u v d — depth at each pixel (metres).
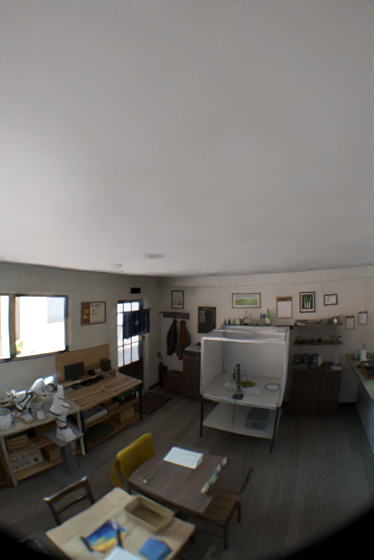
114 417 2.753
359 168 0.251
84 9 0.085
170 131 0.222
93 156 0.265
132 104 0.180
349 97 0.138
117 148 0.251
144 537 0.572
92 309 3.240
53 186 0.344
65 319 2.834
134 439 2.400
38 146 0.229
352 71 0.110
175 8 0.091
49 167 0.282
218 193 0.386
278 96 0.159
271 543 0.624
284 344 2.208
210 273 3.149
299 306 3.355
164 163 0.289
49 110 0.174
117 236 0.741
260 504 1.119
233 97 0.168
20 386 2.016
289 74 0.133
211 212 0.491
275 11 0.083
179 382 3.963
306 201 0.400
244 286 3.974
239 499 0.817
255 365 3.109
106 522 0.657
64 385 2.386
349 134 0.187
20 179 0.307
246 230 0.649
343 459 1.363
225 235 0.719
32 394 1.603
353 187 0.314
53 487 1.248
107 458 1.924
